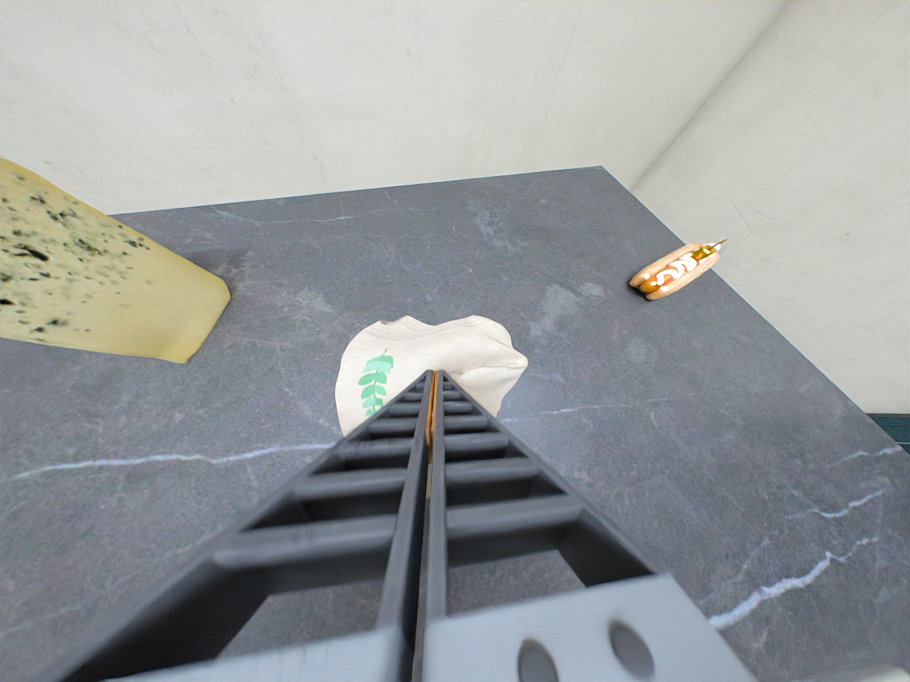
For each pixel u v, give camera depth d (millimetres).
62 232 117
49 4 152
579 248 283
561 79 289
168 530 144
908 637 172
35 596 128
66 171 223
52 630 124
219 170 261
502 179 315
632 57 293
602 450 195
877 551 192
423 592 148
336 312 213
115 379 171
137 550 139
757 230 411
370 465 63
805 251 378
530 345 225
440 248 256
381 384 138
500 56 250
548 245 279
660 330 251
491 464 55
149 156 232
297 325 203
